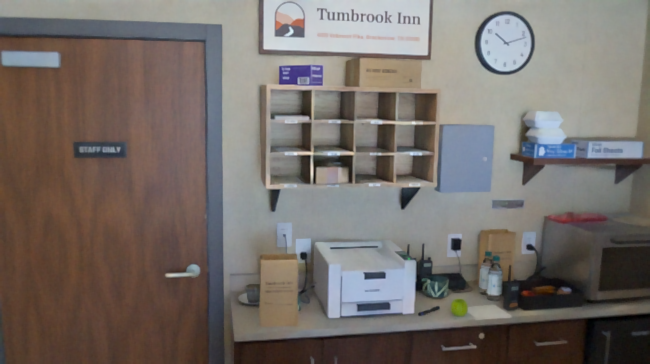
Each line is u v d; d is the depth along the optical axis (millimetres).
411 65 2413
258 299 2476
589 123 2879
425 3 2605
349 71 2489
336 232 2696
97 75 2390
